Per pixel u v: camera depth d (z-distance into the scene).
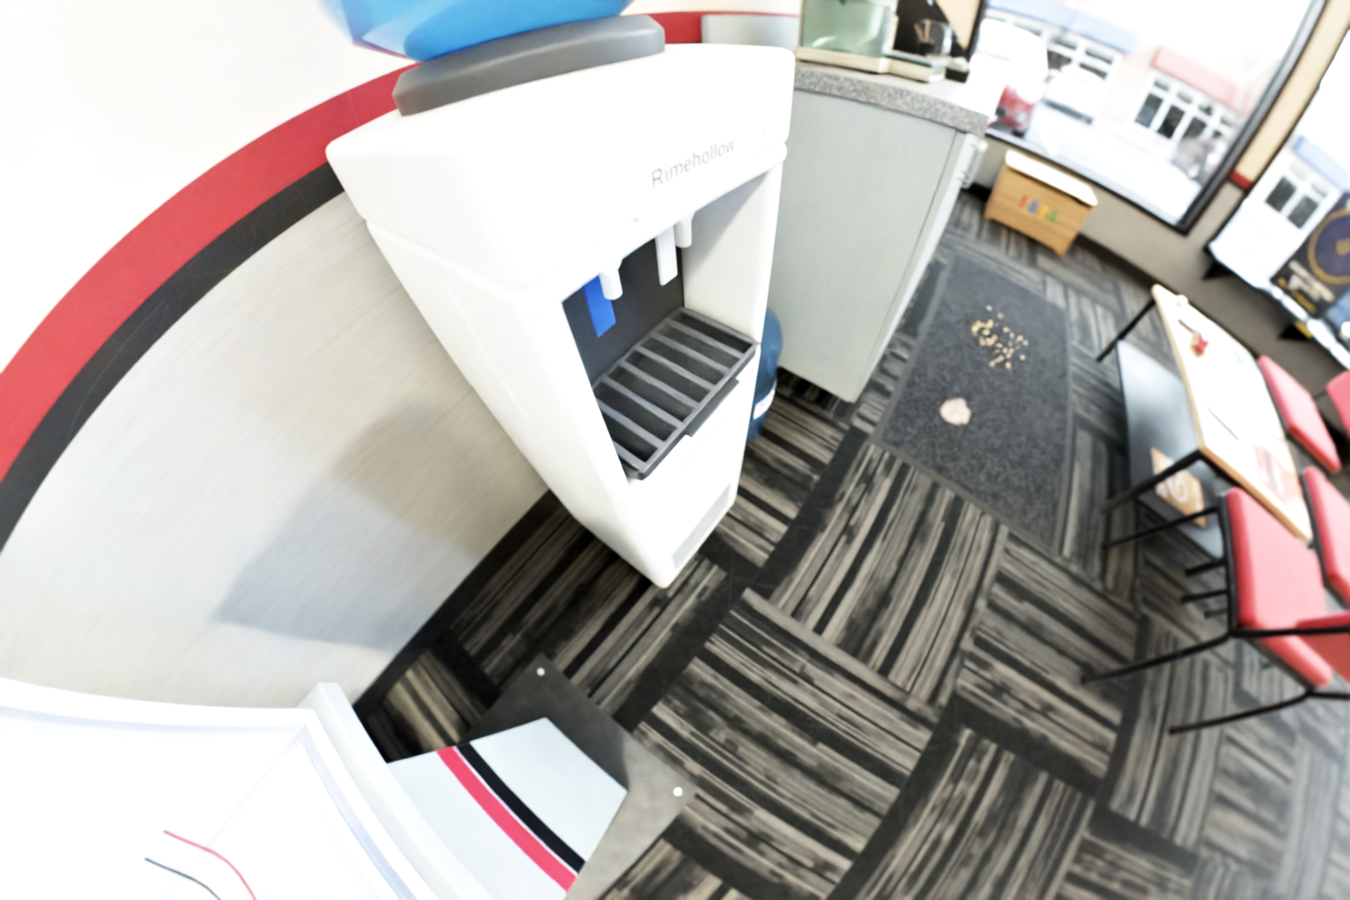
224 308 0.257
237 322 0.275
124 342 0.176
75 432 0.149
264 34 0.152
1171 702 0.513
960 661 0.740
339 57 0.218
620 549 0.807
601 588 0.933
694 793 0.651
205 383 0.267
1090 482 0.936
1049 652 0.699
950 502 0.971
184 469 0.270
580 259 0.202
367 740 0.247
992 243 1.745
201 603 0.321
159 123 0.125
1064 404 1.109
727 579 0.925
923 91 0.427
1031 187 1.568
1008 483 0.973
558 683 0.802
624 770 0.687
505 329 0.231
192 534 0.295
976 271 1.571
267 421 0.350
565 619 0.893
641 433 0.423
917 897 0.448
